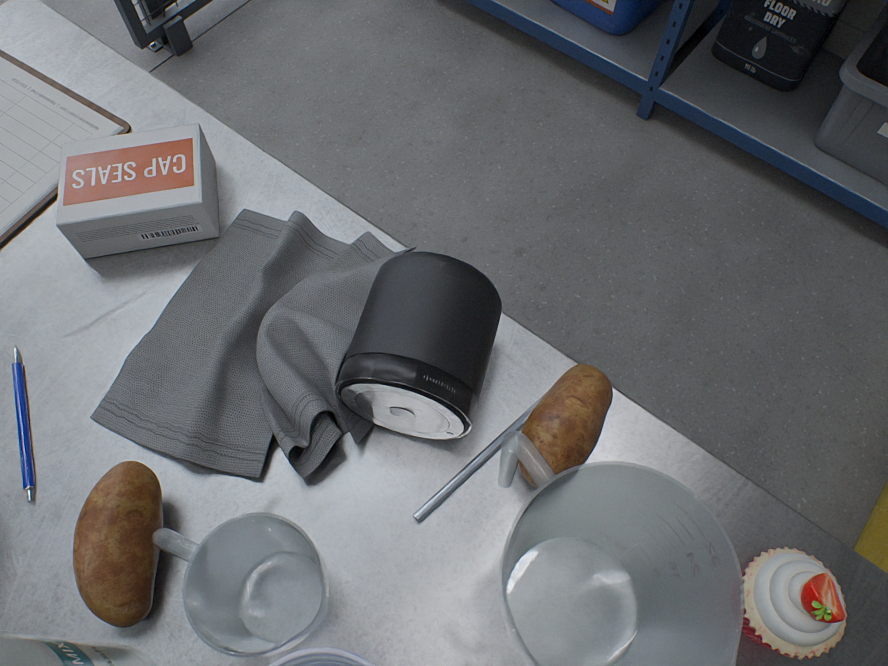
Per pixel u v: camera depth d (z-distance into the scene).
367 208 1.723
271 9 2.058
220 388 0.505
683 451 0.510
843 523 1.379
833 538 0.482
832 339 1.569
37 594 0.460
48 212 0.604
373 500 0.492
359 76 1.932
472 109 1.879
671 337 1.567
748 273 1.648
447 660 0.445
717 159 1.808
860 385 1.518
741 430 1.468
